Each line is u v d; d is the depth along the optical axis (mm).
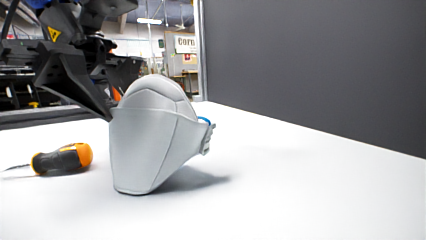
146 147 196
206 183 216
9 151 337
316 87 368
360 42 293
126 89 270
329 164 247
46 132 446
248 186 207
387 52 266
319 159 262
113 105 588
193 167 254
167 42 6057
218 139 354
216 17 650
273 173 231
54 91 207
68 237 151
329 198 183
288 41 408
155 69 7451
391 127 276
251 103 555
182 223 160
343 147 297
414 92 249
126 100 228
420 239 137
